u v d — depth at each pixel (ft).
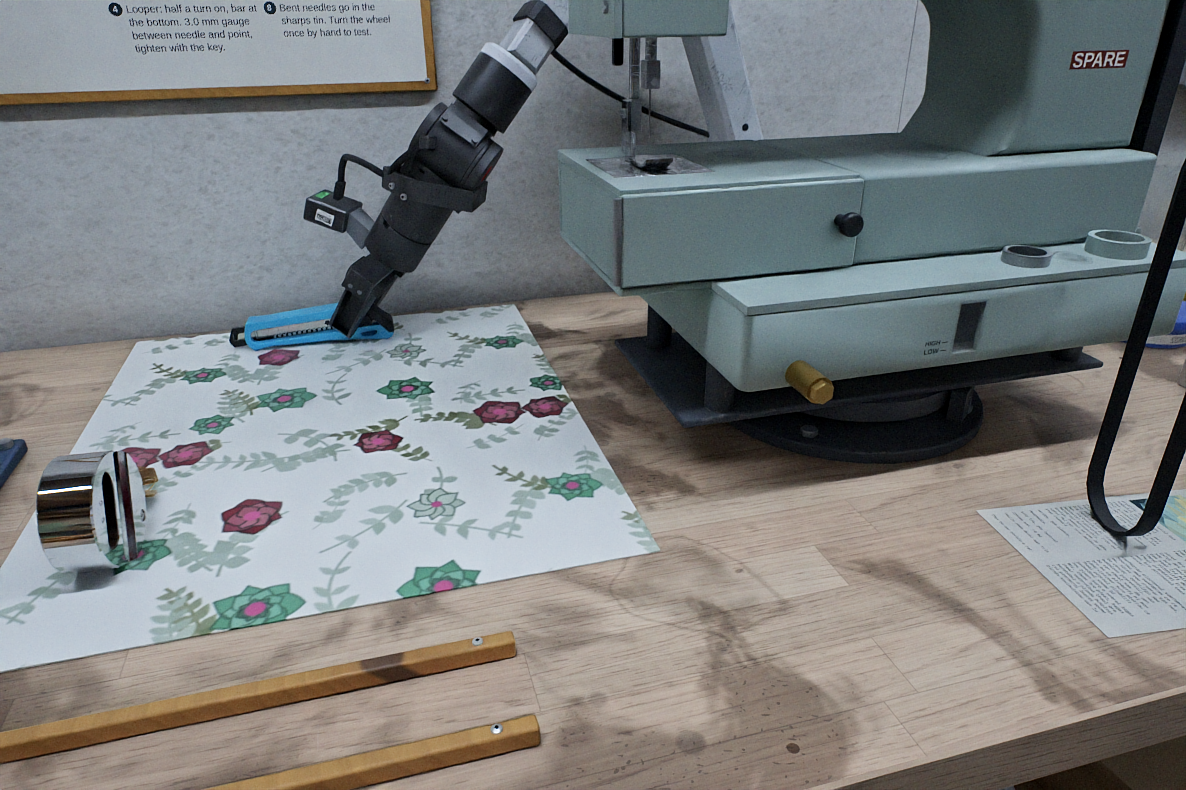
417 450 2.083
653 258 1.684
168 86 2.510
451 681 1.375
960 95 2.088
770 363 1.685
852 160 1.912
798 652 1.430
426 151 2.386
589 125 2.952
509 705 1.327
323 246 2.875
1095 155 1.946
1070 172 1.909
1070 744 1.320
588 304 3.107
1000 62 1.937
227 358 2.643
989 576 1.615
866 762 1.222
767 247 1.747
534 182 2.985
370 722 1.298
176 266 2.769
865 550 1.695
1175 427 1.537
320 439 2.141
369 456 2.057
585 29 1.769
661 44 2.900
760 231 1.726
